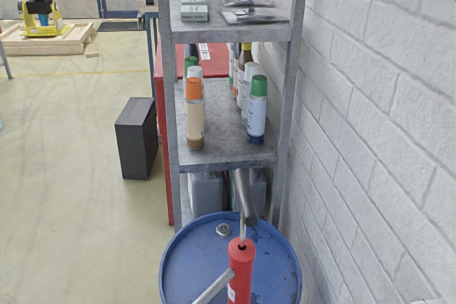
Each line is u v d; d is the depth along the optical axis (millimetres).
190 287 817
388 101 571
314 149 910
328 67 799
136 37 5303
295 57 914
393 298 583
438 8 453
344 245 759
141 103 2470
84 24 5259
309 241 980
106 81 3864
